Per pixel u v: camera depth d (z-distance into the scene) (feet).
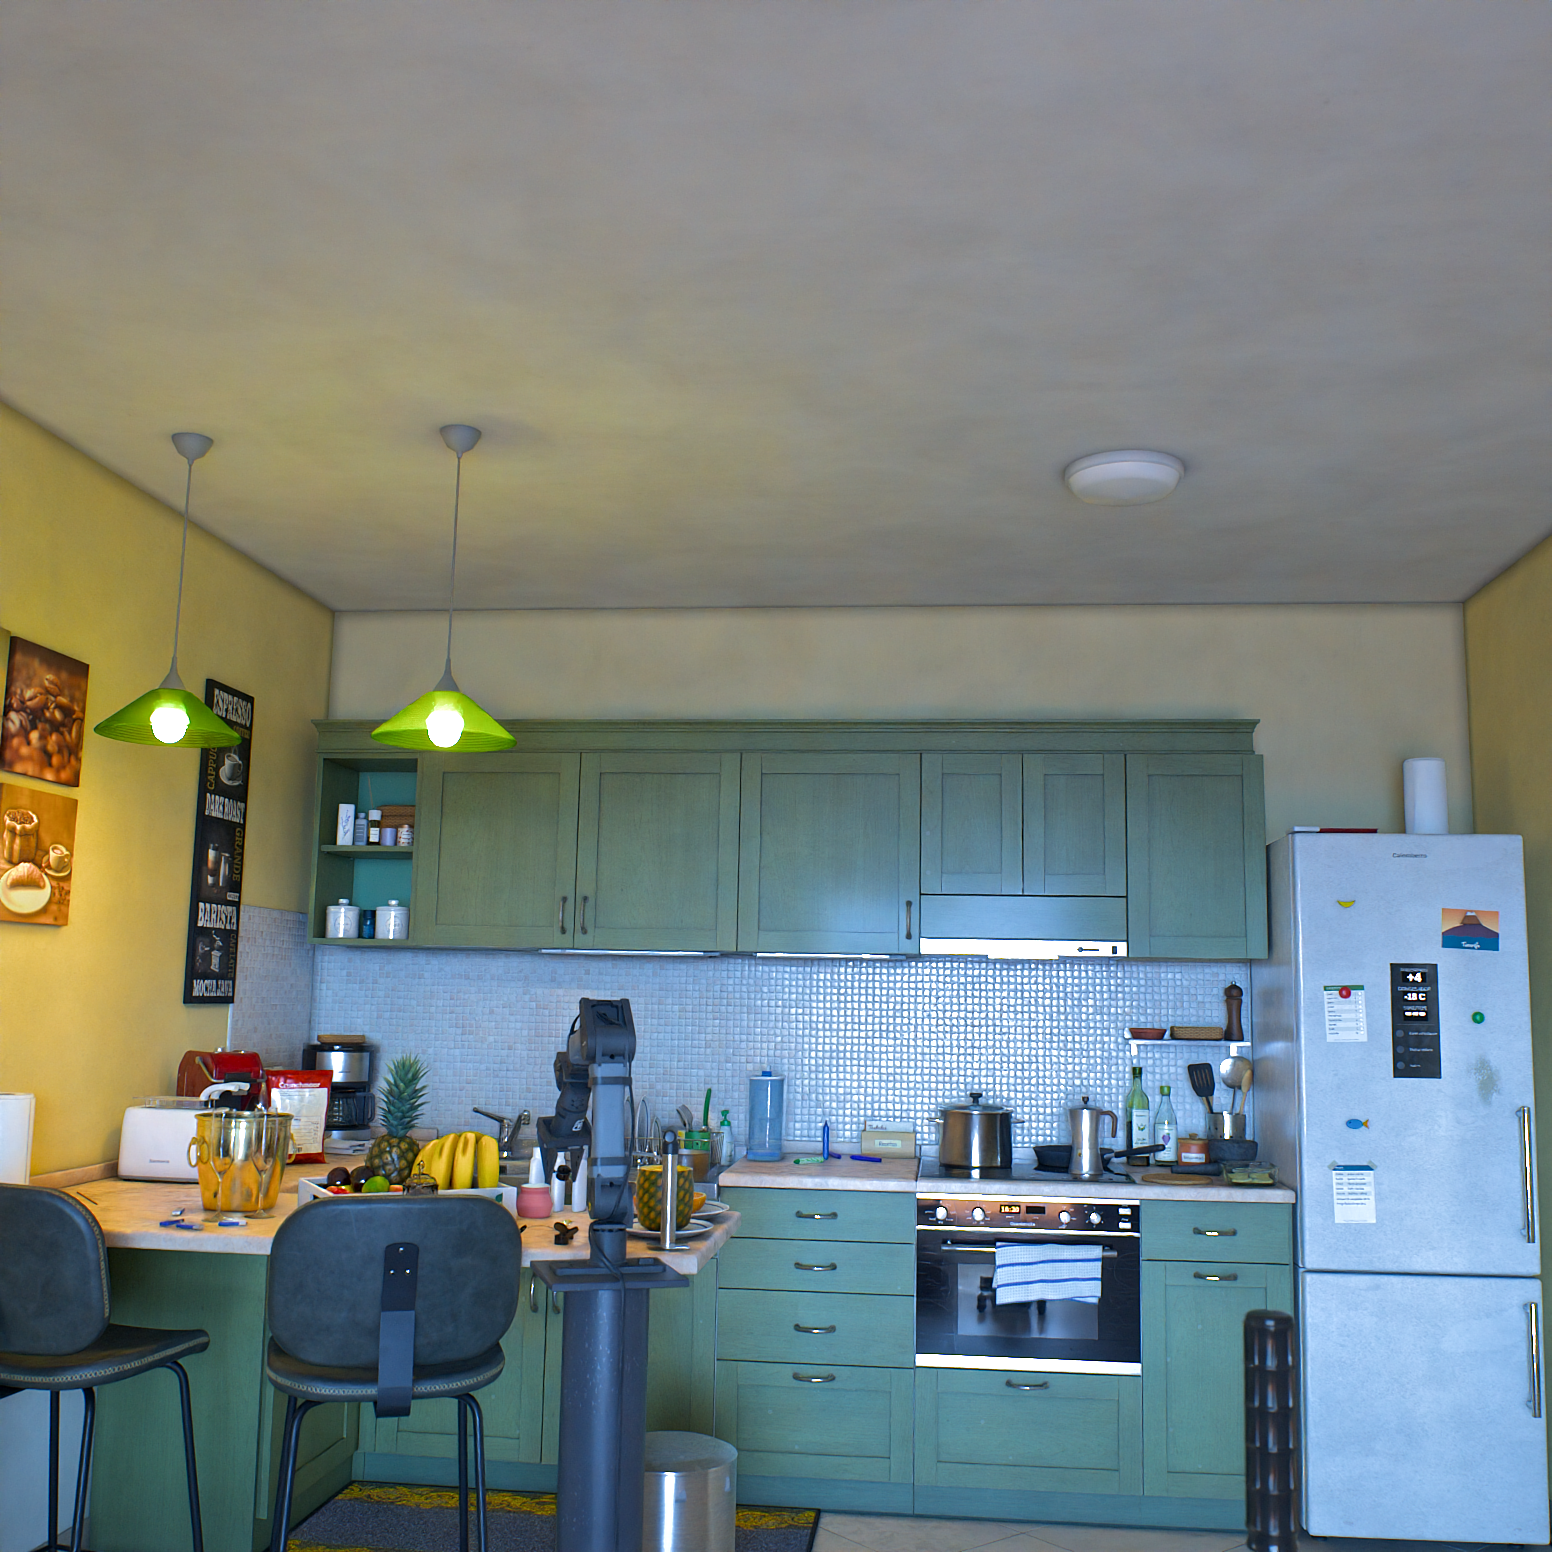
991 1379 13.441
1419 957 13.331
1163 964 15.686
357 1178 10.720
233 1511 12.106
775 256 8.735
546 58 6.893
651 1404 13.754
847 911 15.014
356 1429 13.955
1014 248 8.579
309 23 6.655
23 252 8.804
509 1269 9.438
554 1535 12.815
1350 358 9.929
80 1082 12.168
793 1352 13.660
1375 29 6.538
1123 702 16.138
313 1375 9.163
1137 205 8.077
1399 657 15.887
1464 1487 12.668
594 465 12.290
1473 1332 12.838
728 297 9.266
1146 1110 15.147
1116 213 8.166
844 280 9.014
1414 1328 12.895
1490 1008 13.203
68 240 8.656
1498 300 9.046
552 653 16.910
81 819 12.187
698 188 8.005
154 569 13.306
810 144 7.565
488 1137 11.088
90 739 12.314
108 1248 12.530
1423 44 6.630
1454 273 8.727
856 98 7.162
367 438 11.767
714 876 15.209
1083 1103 15.570
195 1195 11.597
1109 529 13.683
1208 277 8.866
